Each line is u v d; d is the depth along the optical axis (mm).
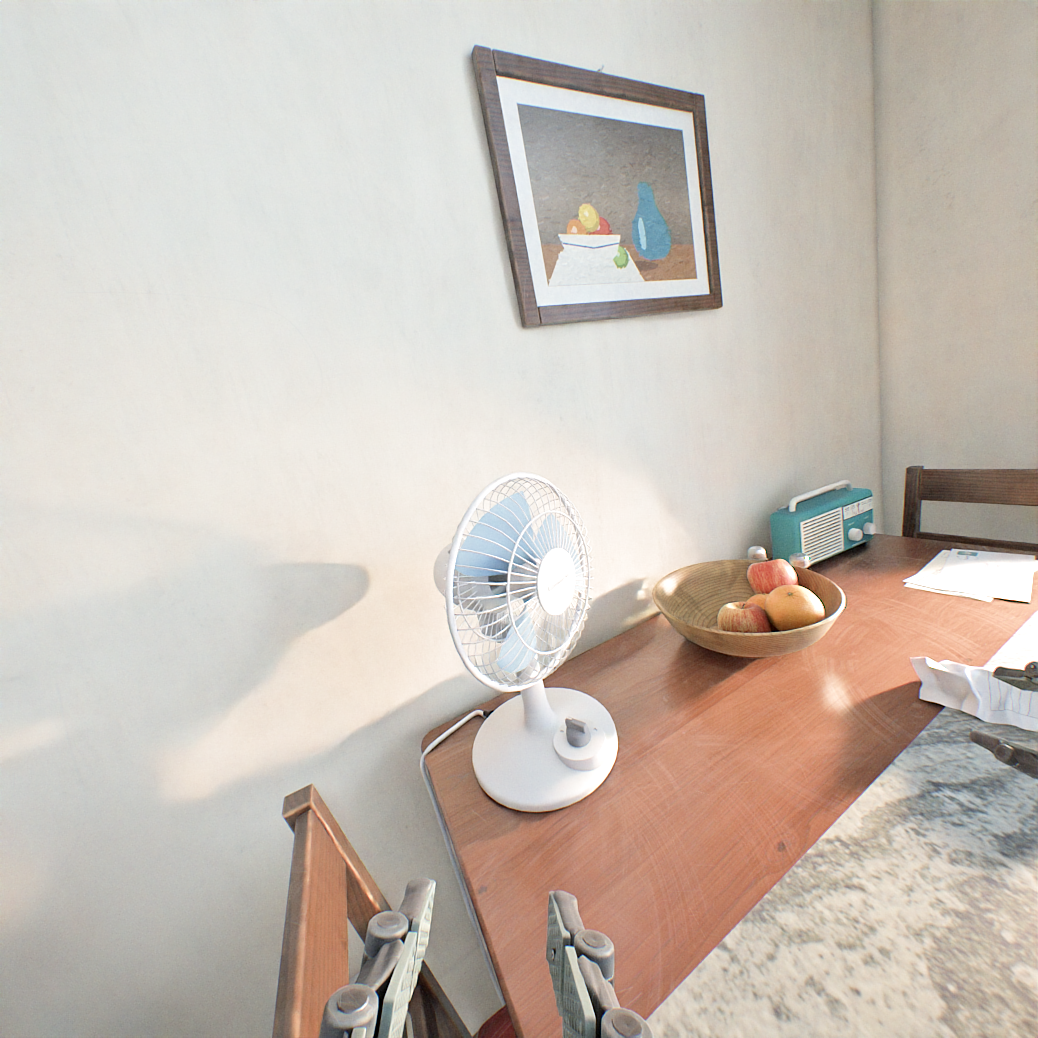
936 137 986
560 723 555
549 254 681
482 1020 779
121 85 444
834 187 1021
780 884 358
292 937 275
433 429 631
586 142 690
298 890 305
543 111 651
